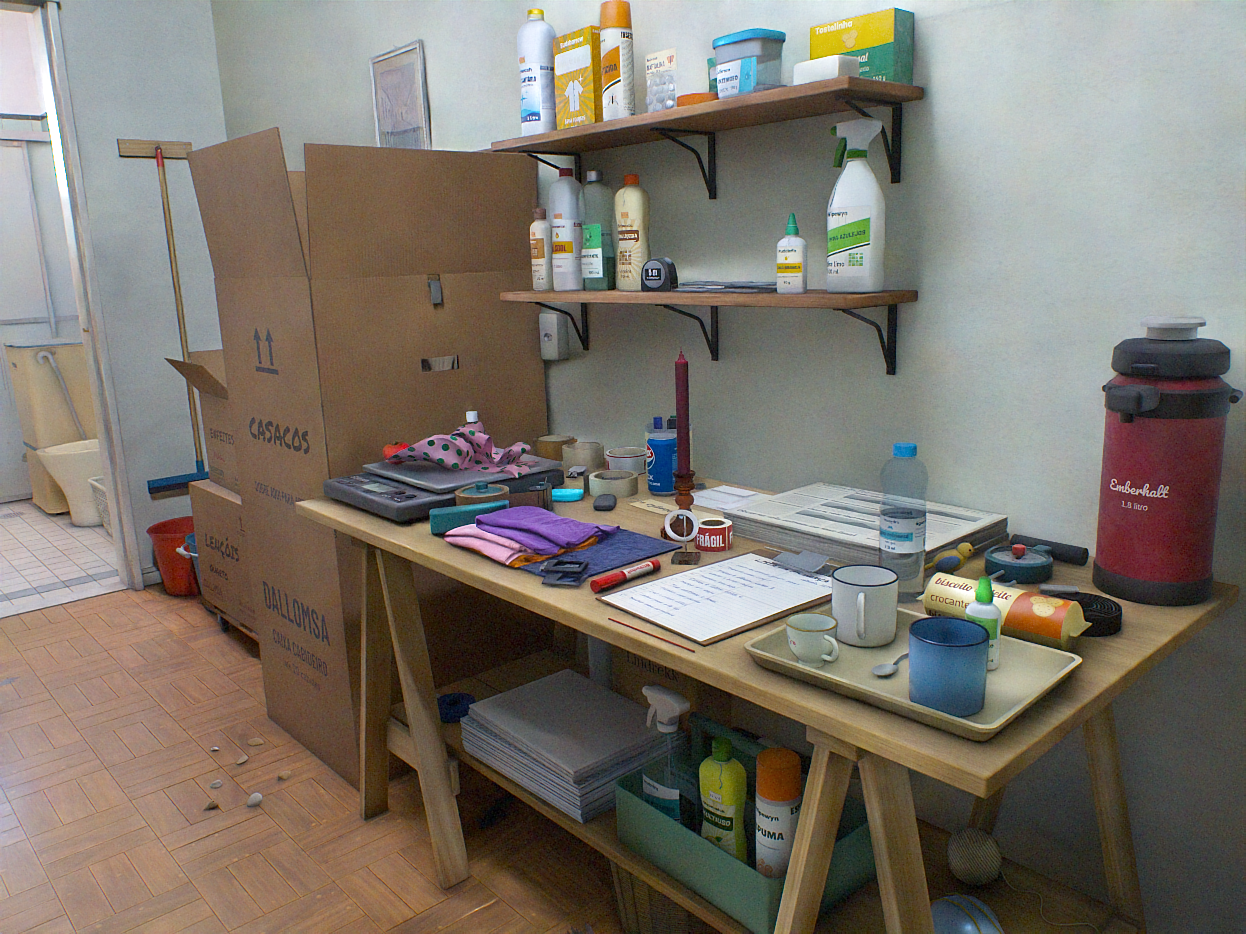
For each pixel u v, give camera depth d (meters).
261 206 2.087
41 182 5.143
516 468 1.925
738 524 1.638
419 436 2.242
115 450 3.628
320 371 2.059
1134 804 1.537
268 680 2.612
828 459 1.872
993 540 1.542
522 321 2.394
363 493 1.867
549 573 1.475
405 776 2.335
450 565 1.551
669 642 1.207
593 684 1.985
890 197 1.677
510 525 1.625
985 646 0.975
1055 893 1.443
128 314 3.642
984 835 1.476
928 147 1.609
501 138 2.474
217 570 3.088
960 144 1.567
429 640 2.337
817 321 1.836
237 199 2.172
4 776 2.399
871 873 1.480
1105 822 1.415
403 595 1.893
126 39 3.514
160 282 3.702
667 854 1.504
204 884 1.952
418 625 1.909
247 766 2.407
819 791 1.119
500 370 2.369
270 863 2.014
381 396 2.163
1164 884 1.522
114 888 1.949
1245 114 1.270
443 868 1.906
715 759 1.447
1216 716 1.423
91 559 4.181
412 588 1.907
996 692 1.037
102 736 2.588
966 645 0.963
